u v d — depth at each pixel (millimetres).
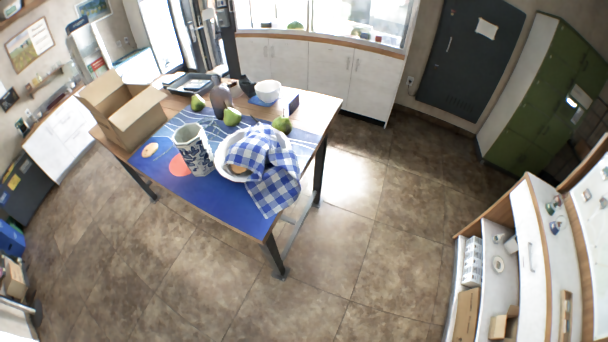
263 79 2346
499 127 1526
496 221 997
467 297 890
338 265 1288
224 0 1622
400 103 2338
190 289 1153
